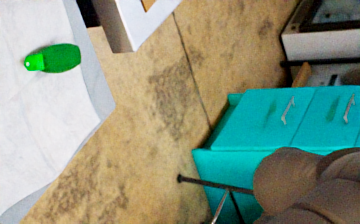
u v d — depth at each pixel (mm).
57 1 831
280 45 3851
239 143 2853
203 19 3073
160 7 998
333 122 2781
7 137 753
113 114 2470
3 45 751
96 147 2379
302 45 3775
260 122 2941
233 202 2776
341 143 2647
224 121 3171
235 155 2862
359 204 112
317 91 3017
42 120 804
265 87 3652
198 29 3030
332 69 3782
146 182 2644
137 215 2585
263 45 3644
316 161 179
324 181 131
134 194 2572
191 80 2965
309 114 2882
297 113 2915
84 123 872
